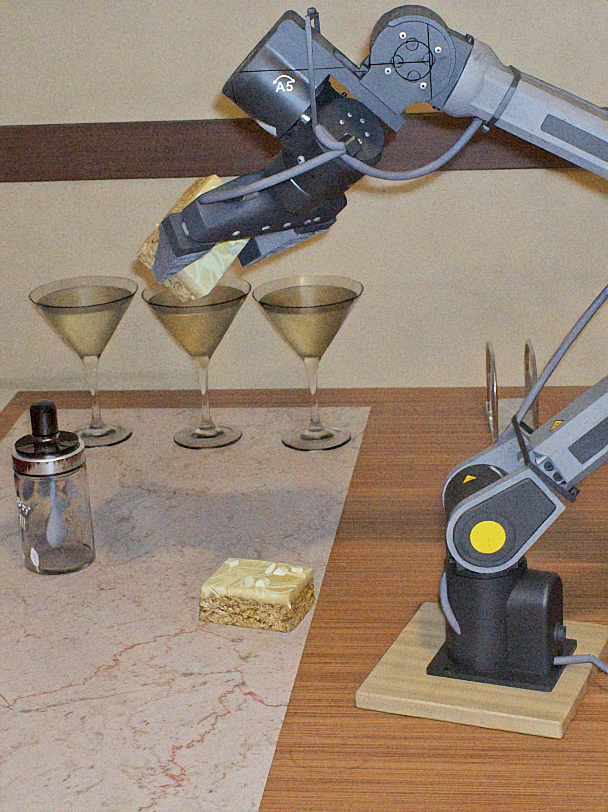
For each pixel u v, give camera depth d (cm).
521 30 193.3
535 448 135.4
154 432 198.5
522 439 136.7
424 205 201.2
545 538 167.2
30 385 214.9
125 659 149.1
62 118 203.2
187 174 202.8
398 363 208.0
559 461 134.8
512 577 137.9
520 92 125.6
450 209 201.0
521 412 140.7
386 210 202.0
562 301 203.0
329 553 166.4
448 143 197.8
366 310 206.3
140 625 154.8
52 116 203.3
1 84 202.8
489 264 202.6
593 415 133.8
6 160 204.9
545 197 199.2
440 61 123.9
